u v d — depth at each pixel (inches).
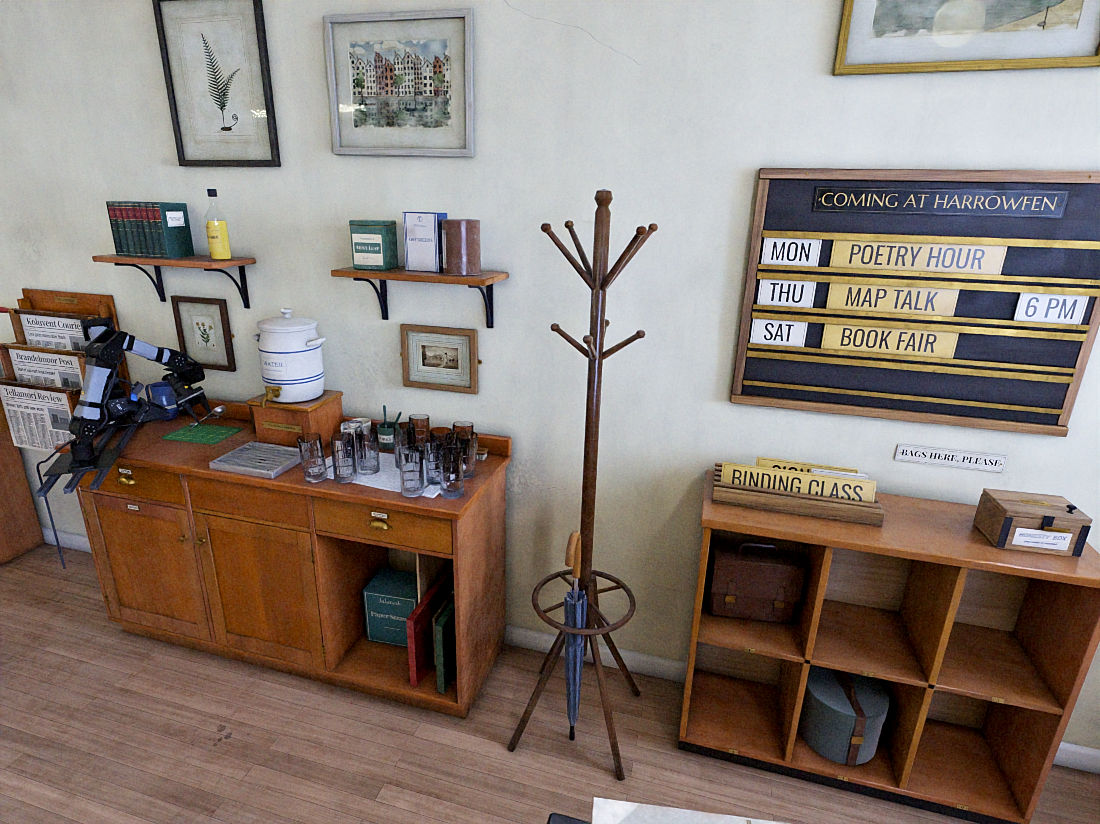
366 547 95.96
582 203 77.99
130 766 79.39
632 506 89.15
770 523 69.76
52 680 92.96
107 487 91.23
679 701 91.74
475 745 83.58
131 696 90.36
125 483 88.73
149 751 81.57
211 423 100.38
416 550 78.73
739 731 82.40
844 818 74.78
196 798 75.40
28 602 110.30
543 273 82.19
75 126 95.66
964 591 78.50
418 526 77.35
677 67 70.41
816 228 70.97
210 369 103.11
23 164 100.76
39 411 104.18
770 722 83.95
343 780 78.16
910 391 73.52
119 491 90.77
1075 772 81.62
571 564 68.82
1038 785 69.63
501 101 76.91
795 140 69.39
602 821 24.01
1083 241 63.89
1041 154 63.67
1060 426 70.09
